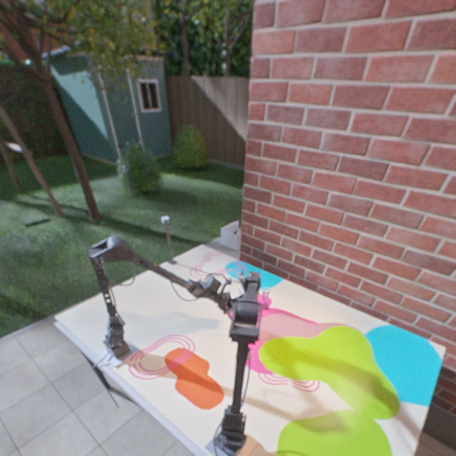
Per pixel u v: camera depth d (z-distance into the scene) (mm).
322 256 1601
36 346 2342
